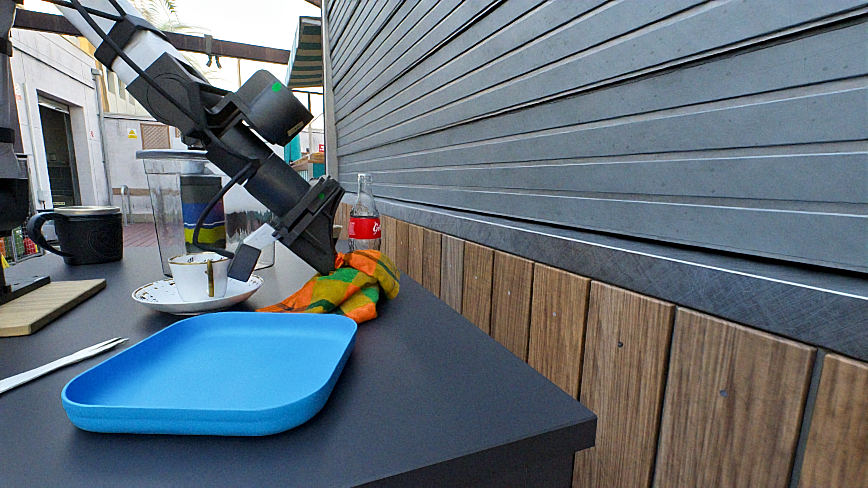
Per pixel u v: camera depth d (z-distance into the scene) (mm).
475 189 791
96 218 695
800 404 266
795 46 308
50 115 7124
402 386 311
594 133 498
